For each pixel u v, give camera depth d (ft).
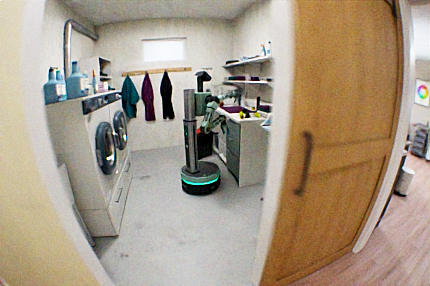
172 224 6.121
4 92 1.196
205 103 6.904
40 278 2.136
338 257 4.180
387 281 3.024
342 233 3.704
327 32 1.886
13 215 1.662
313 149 2.398
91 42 8.993
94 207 4.766
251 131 7.598
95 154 4.494
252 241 5.383
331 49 1.985
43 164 1.730
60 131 3.812
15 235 1.748
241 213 6.687
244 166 8.082
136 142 12.671
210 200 7.478
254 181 8.512
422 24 4.188
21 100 1.332
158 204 7.163
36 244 1.920
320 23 1.820
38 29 1.317
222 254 4.945
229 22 11.376
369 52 2.171
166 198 7.568
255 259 3.745
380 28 2.074
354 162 2.797
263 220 3.277
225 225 6.110
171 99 12.344
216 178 7.842
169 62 11.425
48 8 3.811
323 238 3.448
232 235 5.663
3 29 0.894
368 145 2.789
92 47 9.287
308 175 2.527
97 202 4.745
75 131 3.952
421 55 8.254
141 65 10.985
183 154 12.085
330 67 2.073
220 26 11.347
